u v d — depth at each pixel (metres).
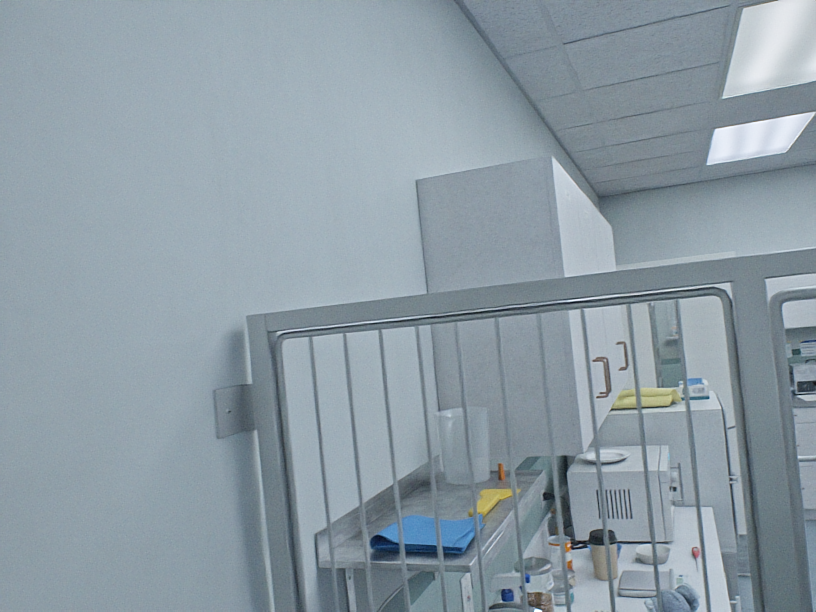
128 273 0.734
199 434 0.814
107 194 0.717
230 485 0.858
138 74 0.779
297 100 1.125
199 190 0.862
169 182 0.810
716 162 5.155
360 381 1.236
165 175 0.805
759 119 3.980
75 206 0.676
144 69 0.789
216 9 0.935
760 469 0.676
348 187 1.274
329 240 1.180
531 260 1.528
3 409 0.580
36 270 0.626
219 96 0.922
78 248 0.674
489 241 1.562
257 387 0.886
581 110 3.475
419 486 1.432
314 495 1.045
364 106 1.384
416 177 1.634
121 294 0.721
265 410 0.882
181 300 0.809
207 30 0.911
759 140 4.550
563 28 2.448
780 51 2.889
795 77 3.265
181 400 0.791
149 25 0.804
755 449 0.678
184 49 0.861
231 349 0.890
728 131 4.219
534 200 1.524
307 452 1.039
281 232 1.036
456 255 1.591
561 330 1.506
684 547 2.395
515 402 1.545
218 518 0.829
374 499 1.225
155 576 0.723
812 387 5.383
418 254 1.591
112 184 0.725
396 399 1.381
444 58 1.969
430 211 1.612
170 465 0.762
